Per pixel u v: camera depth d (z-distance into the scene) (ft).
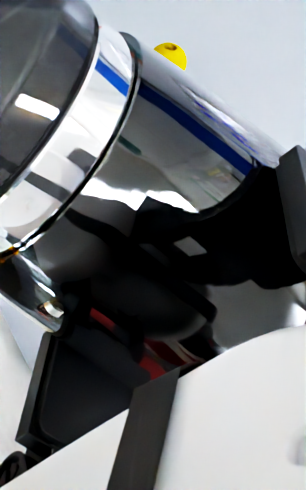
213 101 0.495
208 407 0.311
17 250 0.438
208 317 0.478
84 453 0.362
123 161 0.422
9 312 2.401
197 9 1.768
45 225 0.428
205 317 0.477
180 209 0.443
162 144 0.436
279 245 0.489
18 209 0.416
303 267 0.414
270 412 0.281
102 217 0.425
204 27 1.793
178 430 0.316
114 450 0.343
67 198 0.421
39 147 0.409
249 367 0.308
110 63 0.430
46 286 0.453
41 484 0.375
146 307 0.464
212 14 1.773
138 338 0.484
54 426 0.535
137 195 0.428
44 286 0.454
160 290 0.458
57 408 0.549
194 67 1.856
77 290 0.452
